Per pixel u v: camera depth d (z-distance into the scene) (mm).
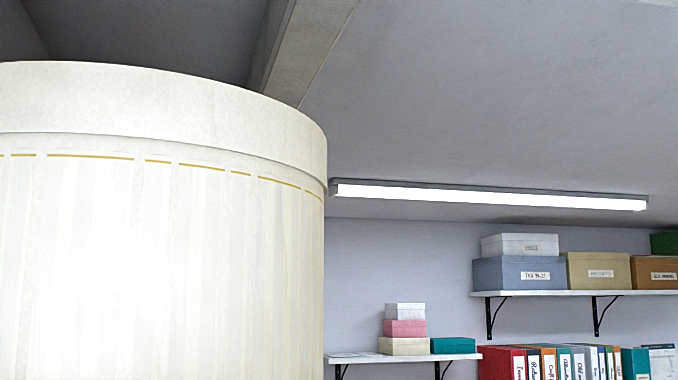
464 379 2544
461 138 1337
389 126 1246
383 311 2507
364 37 830
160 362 279
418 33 818
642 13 756
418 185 1809
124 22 780
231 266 310
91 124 287
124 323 275
